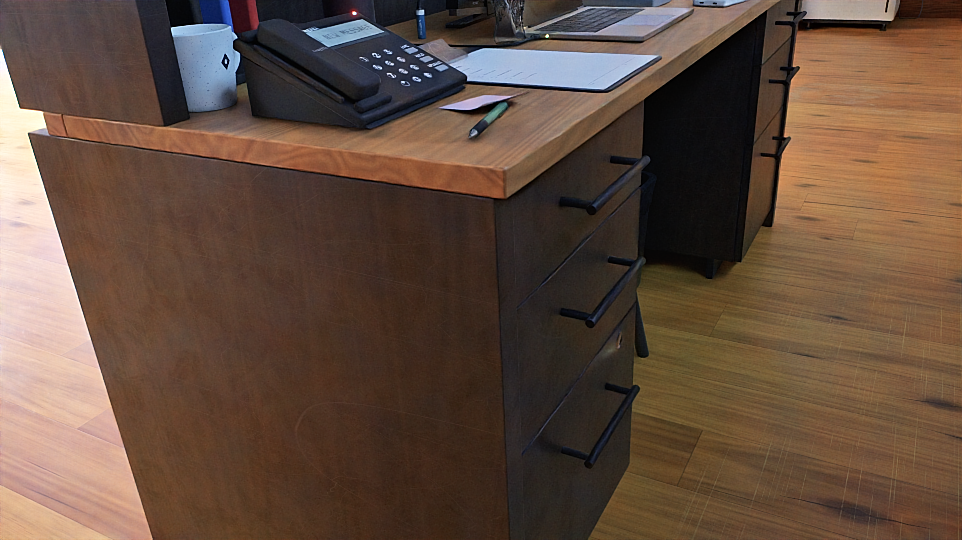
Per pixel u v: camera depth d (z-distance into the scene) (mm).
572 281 941
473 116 854
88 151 964
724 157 1944
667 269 2162
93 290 1087
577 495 1106
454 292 770
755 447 1462
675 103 1949
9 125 4078
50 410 1687
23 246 2547
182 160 886
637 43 1208
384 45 963
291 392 963
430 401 850
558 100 901
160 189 926
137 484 1259
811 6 5402
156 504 1256
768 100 1986
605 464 1208
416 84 907
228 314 961
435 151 742
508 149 736
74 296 2191
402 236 773
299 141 797
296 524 1080
